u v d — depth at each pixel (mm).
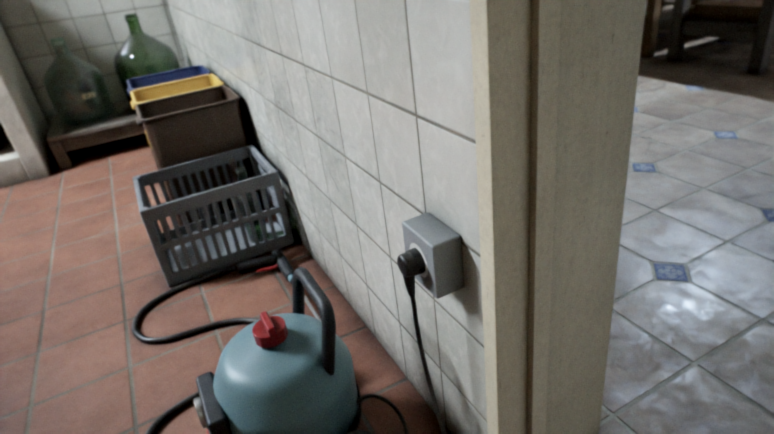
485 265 630
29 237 1870
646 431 920
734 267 1292
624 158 653
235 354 852
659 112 2284
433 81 617
